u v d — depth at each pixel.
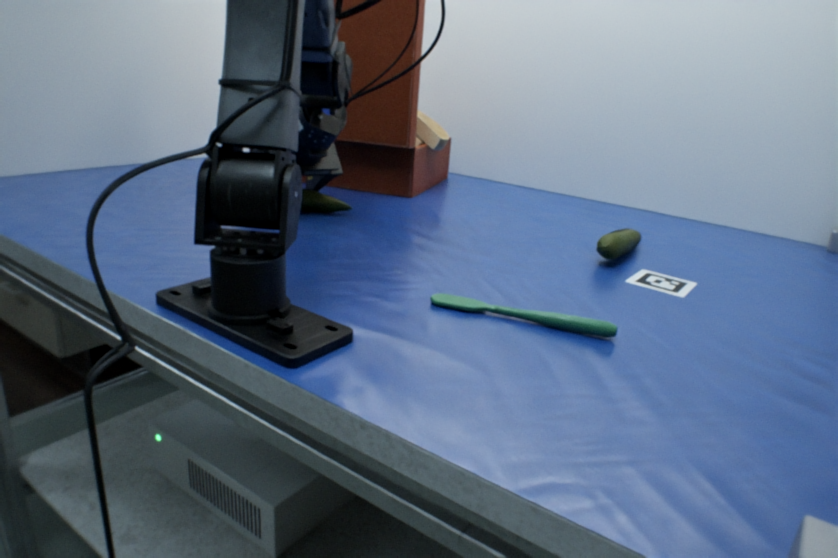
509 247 0.816
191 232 0.770
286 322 0.487
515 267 0.733
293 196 0.497
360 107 1.013
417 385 0.443
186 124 1.262
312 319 0.516
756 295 0.702
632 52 1.078
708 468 0.370
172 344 0.521
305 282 0.629
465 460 0.361
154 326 0.532
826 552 0.256
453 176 1.326
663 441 0.396
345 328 0.504
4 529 1.090
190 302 0.530
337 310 0.565
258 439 1.079
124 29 1.102
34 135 1.021
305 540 0.997
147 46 1.147
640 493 0.343
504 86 1.241
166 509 1.036
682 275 0.755
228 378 0.480
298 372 0.447
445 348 0.505
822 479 0.366
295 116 0.502
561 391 0.450
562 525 0.322
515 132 1.251
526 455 0.371
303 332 0.490
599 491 0.342
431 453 0.367
